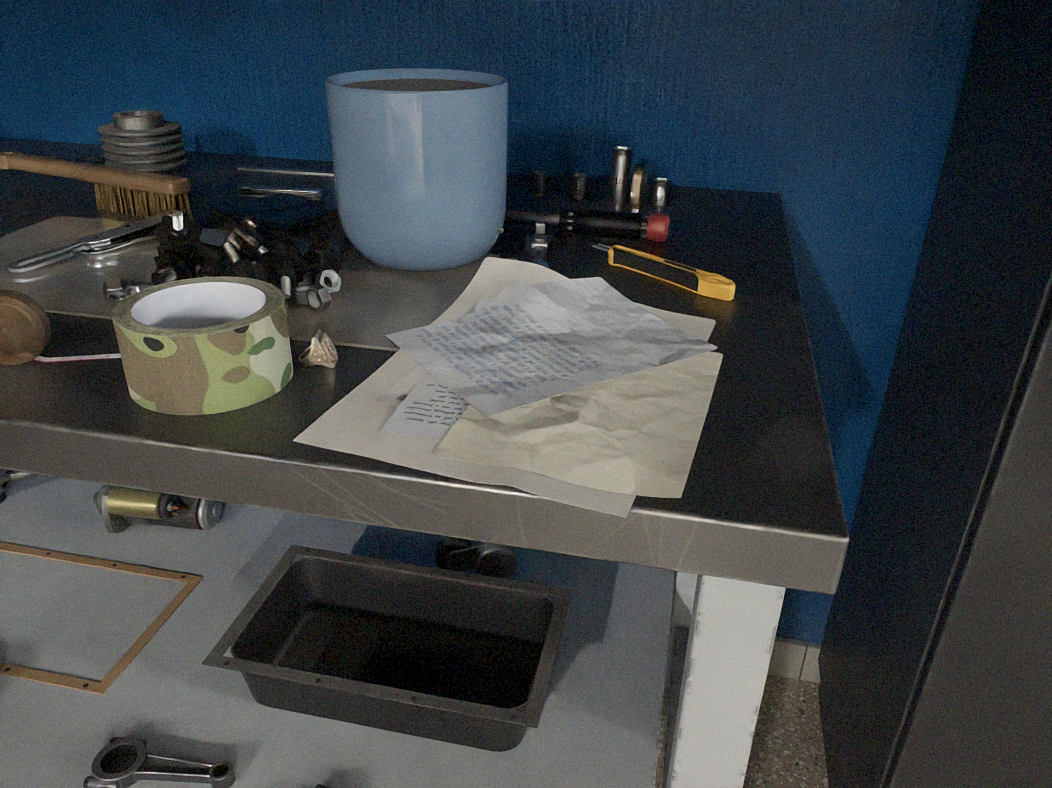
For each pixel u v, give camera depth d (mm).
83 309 674
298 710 1062
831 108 1038
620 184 1006
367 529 1416
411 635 1194
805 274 1140
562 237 887
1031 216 727
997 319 778
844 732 1169
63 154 1189
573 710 1085
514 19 1068
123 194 918
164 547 1362
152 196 903
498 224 764
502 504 471
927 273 1033
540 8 1056
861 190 1075
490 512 475
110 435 511
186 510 1363
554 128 1121
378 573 1187
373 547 1373
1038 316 690
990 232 825
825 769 1296
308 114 1184
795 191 1093
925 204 1067
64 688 1099
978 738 881
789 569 450
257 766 1000
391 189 699
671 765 613
